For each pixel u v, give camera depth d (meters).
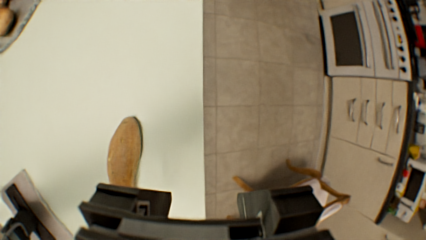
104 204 0.070
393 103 0.679
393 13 0.458
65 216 0.292
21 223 0.182
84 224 0.310
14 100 0.212
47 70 0.235
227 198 1.296
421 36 0.371
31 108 0.235
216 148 1.190
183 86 0.322
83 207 0.060
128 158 0.269
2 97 0.193
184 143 0.343
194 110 0.336
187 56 0.313
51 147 0.265
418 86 0.633
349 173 1.075
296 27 1.194
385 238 0.555
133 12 0.267
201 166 0.361
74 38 0.242
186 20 0.298
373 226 0.731
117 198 0.076
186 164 0.352
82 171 0.294
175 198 0.360
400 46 0.506
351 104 1.054
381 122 0.794
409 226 0.452
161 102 0.317
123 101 0.297
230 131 1.195
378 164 0.809
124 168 0.267
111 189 0.079
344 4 0.860
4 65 0.179
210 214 1.286
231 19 1.050
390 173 0.693
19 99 0.218
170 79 0.314
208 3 0.987
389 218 0.678
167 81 0.313
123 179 0.271
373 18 0.650
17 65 0.199
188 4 0.291
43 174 0.264
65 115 0.266
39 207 0.253
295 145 1.386
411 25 0.360
